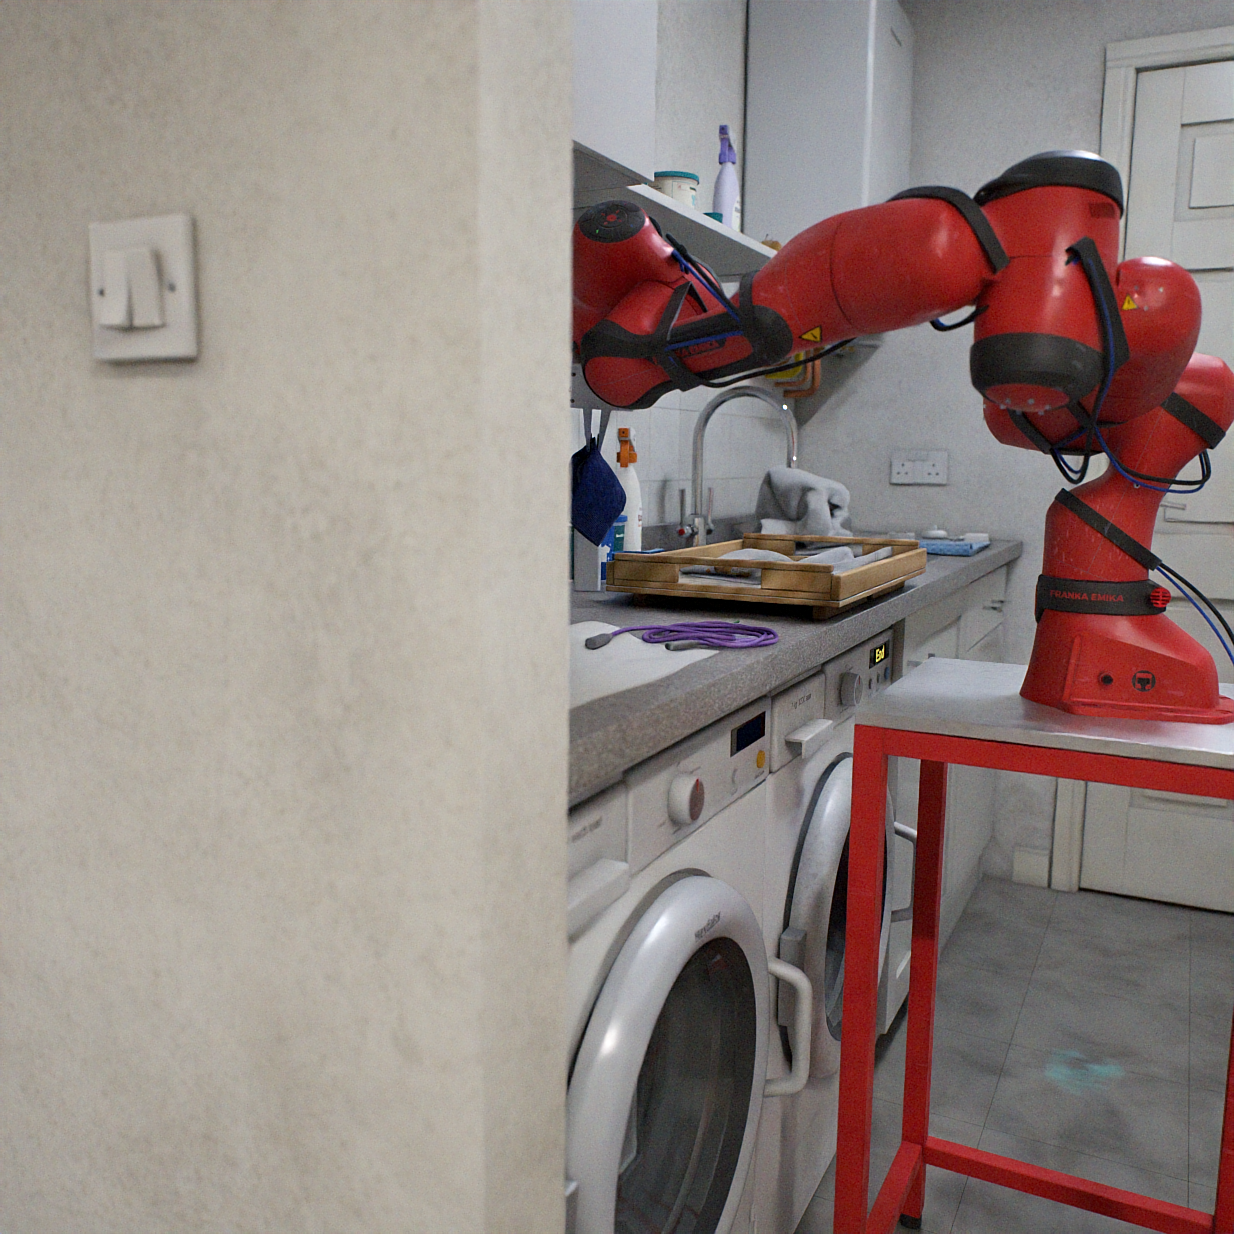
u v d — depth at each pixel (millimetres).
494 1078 680
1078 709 1208
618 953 1026
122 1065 816
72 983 831
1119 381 1024
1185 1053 2133
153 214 707
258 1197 768
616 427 2168
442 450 629
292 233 659
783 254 1026
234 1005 756
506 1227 706
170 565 736
